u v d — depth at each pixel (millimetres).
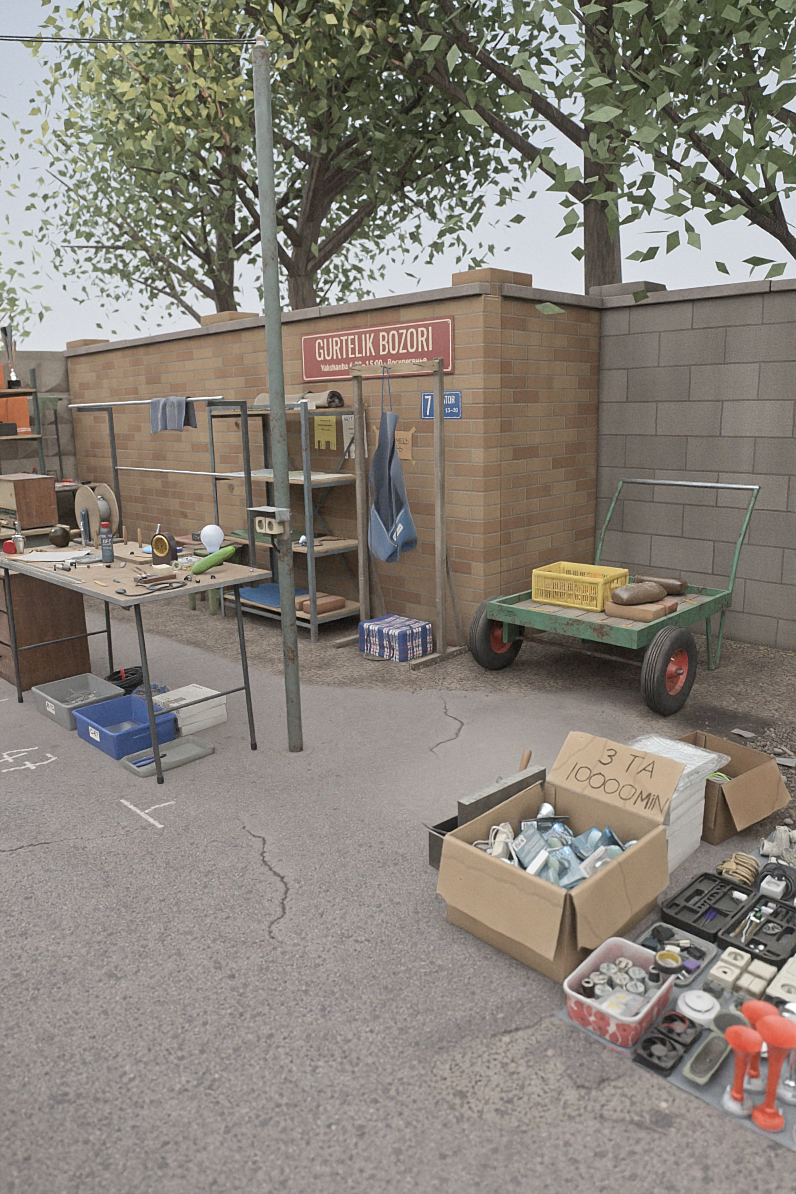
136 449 7047
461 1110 1611
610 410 5042
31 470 7674
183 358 6271
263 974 2027
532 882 1954
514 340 4412
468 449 4430
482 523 4453
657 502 4928
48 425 7743
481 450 4368
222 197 7648
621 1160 1482
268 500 5734
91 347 7259
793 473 4332
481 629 4154
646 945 2048
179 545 6177
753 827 2660
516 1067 1717
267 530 3099
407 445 4743
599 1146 1514
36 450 7672
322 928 2207
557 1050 1756
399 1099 1639
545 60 5896
